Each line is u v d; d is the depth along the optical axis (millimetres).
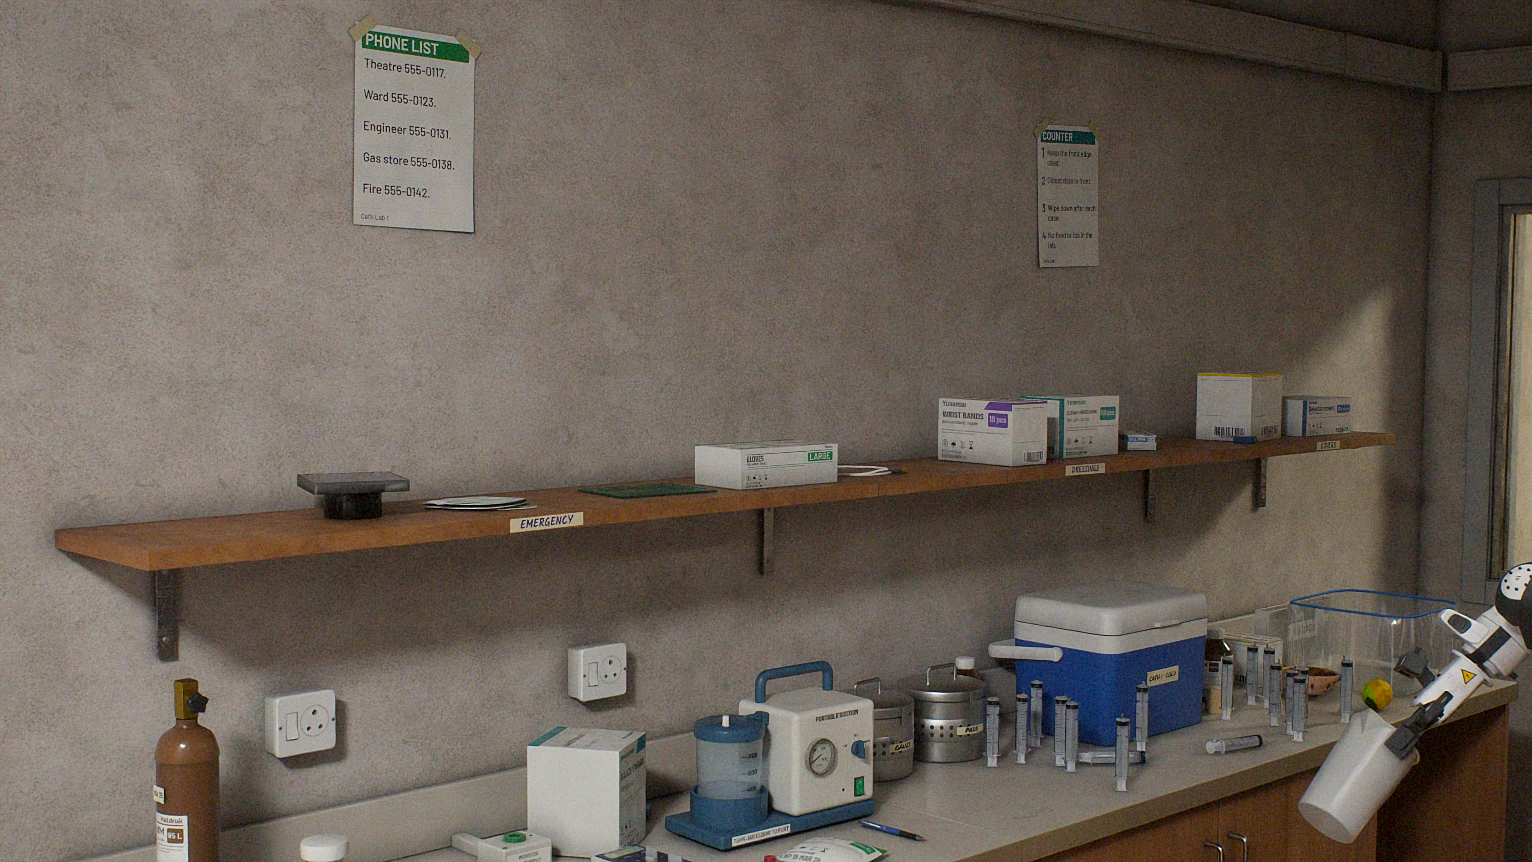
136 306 2482
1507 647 2675
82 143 2418
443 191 2806
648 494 2858
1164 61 4102
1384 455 4905
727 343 3235
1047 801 3146
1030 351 3829
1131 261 4059
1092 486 4006
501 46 2868
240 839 2611
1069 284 3908
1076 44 3878
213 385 2566
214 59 2539
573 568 3025
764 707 2974
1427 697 2681
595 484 3047
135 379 2486
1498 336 4890
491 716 2928
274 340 2627
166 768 2368
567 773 2804
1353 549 4818
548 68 2933
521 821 2955
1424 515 5057
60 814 2449
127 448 2484
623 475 3088
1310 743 3571
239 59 2565
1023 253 3794
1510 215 4853
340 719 2737
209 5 2529
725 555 3261
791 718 2920
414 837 2815
